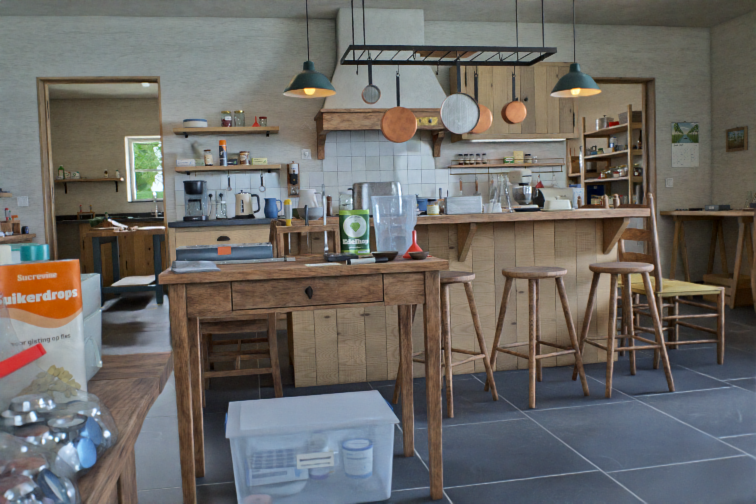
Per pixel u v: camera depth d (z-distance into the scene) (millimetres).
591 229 3978
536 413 3114
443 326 3153
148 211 9782
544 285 3943
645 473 2384
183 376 2061
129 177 9900
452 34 6167
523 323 3932
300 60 5930
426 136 6163
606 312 4025
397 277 2176
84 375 691
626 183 8279
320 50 5957
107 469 568
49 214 5701
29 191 5582
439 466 2231
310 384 3723
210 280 2033
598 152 8402
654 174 6612
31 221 5598
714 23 6476
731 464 2430
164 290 8556
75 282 684
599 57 6442
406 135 4132
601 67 6451
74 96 9338
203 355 3706
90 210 9532
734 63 6327
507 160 6256
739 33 6240
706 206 6110
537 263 3927
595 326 4017
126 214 9709
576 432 2838
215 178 5843
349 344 3750
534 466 2490
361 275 2154
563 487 2296
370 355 3776
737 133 6318
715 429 2804
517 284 3912
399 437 2856
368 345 3770
